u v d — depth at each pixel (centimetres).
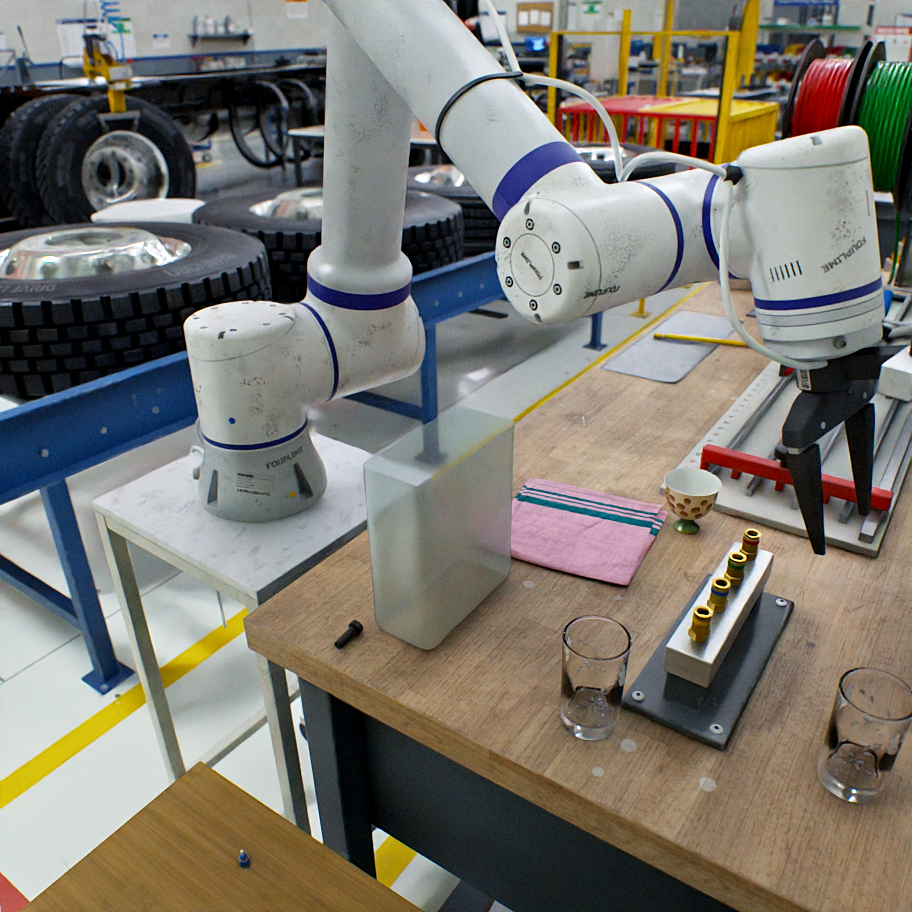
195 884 81.1
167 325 205.4
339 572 95.2
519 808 87.5
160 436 200.9
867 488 73.7
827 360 65.5
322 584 93.2
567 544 98.7
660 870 71.3
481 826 93.2
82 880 81.4
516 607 89.0
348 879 81.6
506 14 1744.7
